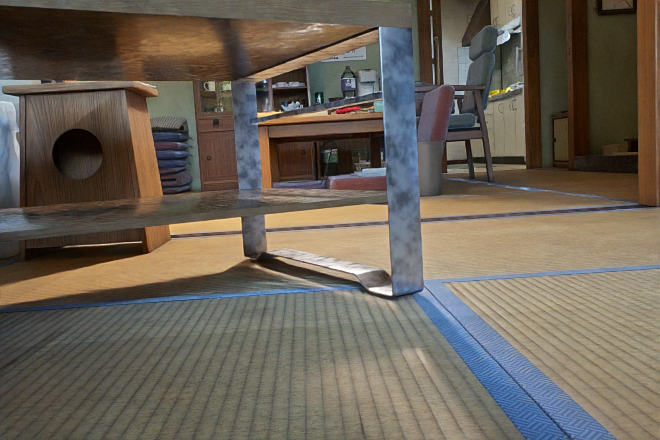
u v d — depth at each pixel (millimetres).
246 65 1235
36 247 1701
